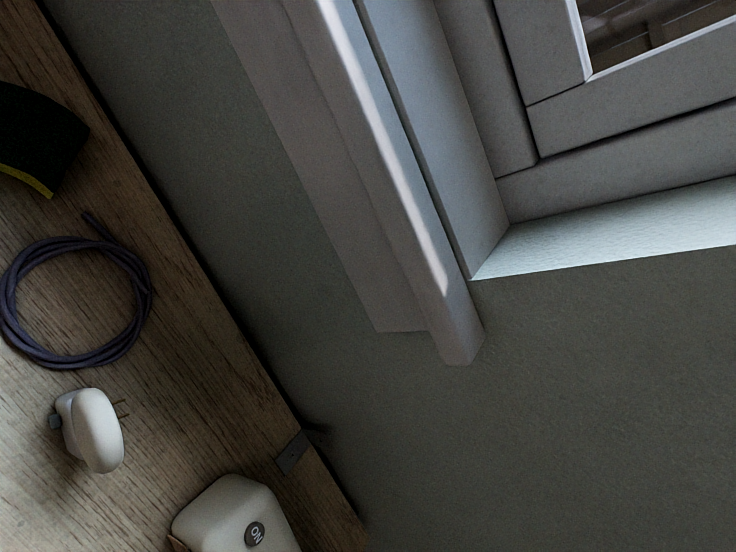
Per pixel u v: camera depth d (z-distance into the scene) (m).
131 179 0.387
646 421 0.253
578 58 0.254
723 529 0.262
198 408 0.408
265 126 0.300
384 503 0.518
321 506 0.505
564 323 0.249
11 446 0.304
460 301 0.262
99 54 0.364
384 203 0.233
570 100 0.267
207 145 0.347
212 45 0.288
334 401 0.454
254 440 0.449
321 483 0.509
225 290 0.460
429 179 0.249
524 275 0.247
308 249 0.345
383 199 0.232
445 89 0.272
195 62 0.305
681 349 0.219
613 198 0.276
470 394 0.327
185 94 0.329
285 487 0.471
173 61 0.318
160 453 0.378
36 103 0.319
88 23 0.350
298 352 0.442
